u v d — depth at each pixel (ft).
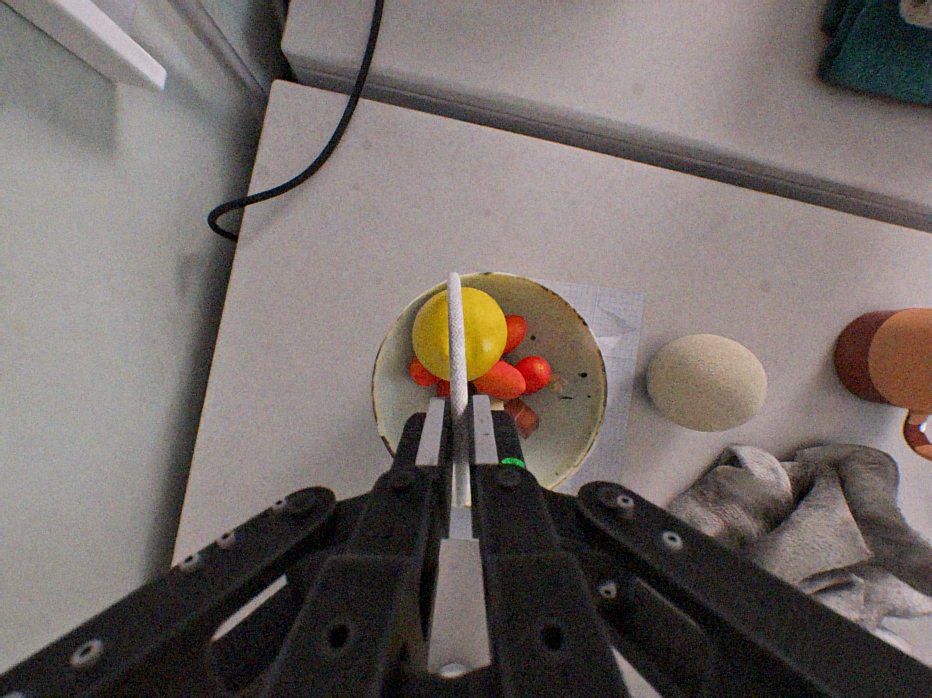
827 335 0.940
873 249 0.934
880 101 0.924
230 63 0.819
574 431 0.798
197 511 0.955
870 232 0.933
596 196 0.931
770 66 0.922
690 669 0.168
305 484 0.952
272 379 0.945
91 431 0.785
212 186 0.975
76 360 0.719
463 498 0.388
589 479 0.948
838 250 0.934
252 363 0.944
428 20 0.920
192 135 0.873
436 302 0.635
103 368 0.781
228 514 0.955
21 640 0.727
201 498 0.954
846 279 0.936
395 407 0.808
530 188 0.931
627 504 0.182
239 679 0.173
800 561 0.778
